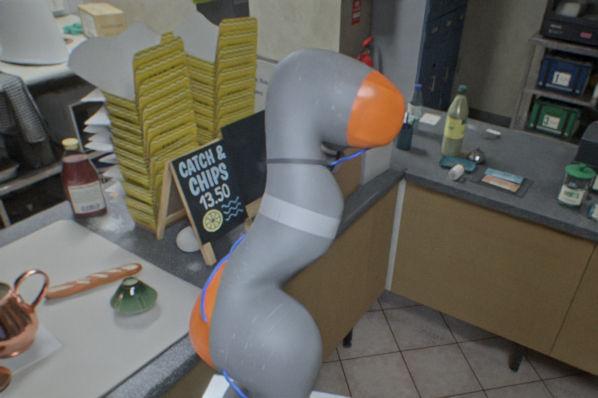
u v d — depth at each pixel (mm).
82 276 1481
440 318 2779
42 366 1224
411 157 2276
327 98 807
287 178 827
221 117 1719
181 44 1460
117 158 1565
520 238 2098
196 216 1510
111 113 1486
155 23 4569
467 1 4518
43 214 1715
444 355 2568
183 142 1585
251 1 4003
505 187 2103
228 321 847
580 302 2113
